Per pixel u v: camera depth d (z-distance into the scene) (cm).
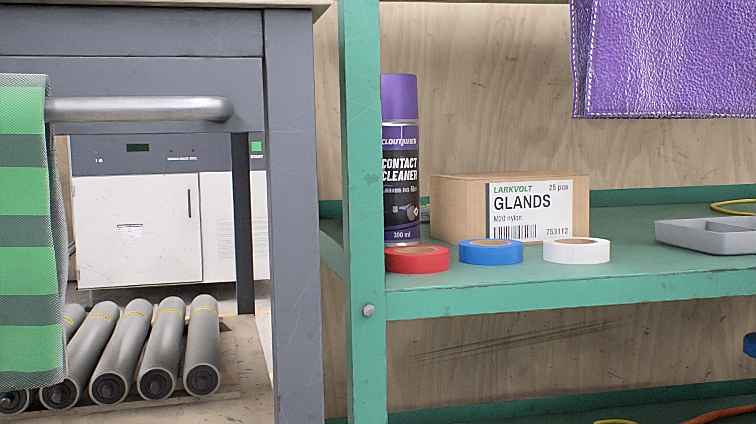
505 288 66.9
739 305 142.5
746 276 71.9
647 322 138.8
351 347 64.2
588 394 132.1
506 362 133.6
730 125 138.6
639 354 139.1
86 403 99.6
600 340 137.1
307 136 54.6
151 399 98.3
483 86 128.0
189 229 290.8
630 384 139.3
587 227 90.3
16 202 42.8
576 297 68.4
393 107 85.9
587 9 62.7
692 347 141.3
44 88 44.2
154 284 292.0
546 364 135.3
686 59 60.6
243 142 148.1
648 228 100.4
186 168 289.6
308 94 54.4
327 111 122.8
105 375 96.7
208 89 52.6
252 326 141.2
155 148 286.5
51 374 43.7
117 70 51.3
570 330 135.7
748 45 60.5
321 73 122.0
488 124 128.8
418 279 68.5
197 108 46.6
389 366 129.1
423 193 127.5
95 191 282.3
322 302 125.6
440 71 126.1
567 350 135.9
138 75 51.6
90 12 51.0
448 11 125.5
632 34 58.2
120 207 284.7
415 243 88.4
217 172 292.2
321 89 122.2
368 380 64.7
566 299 68.2
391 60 124.2
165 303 135.2
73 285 343.3
